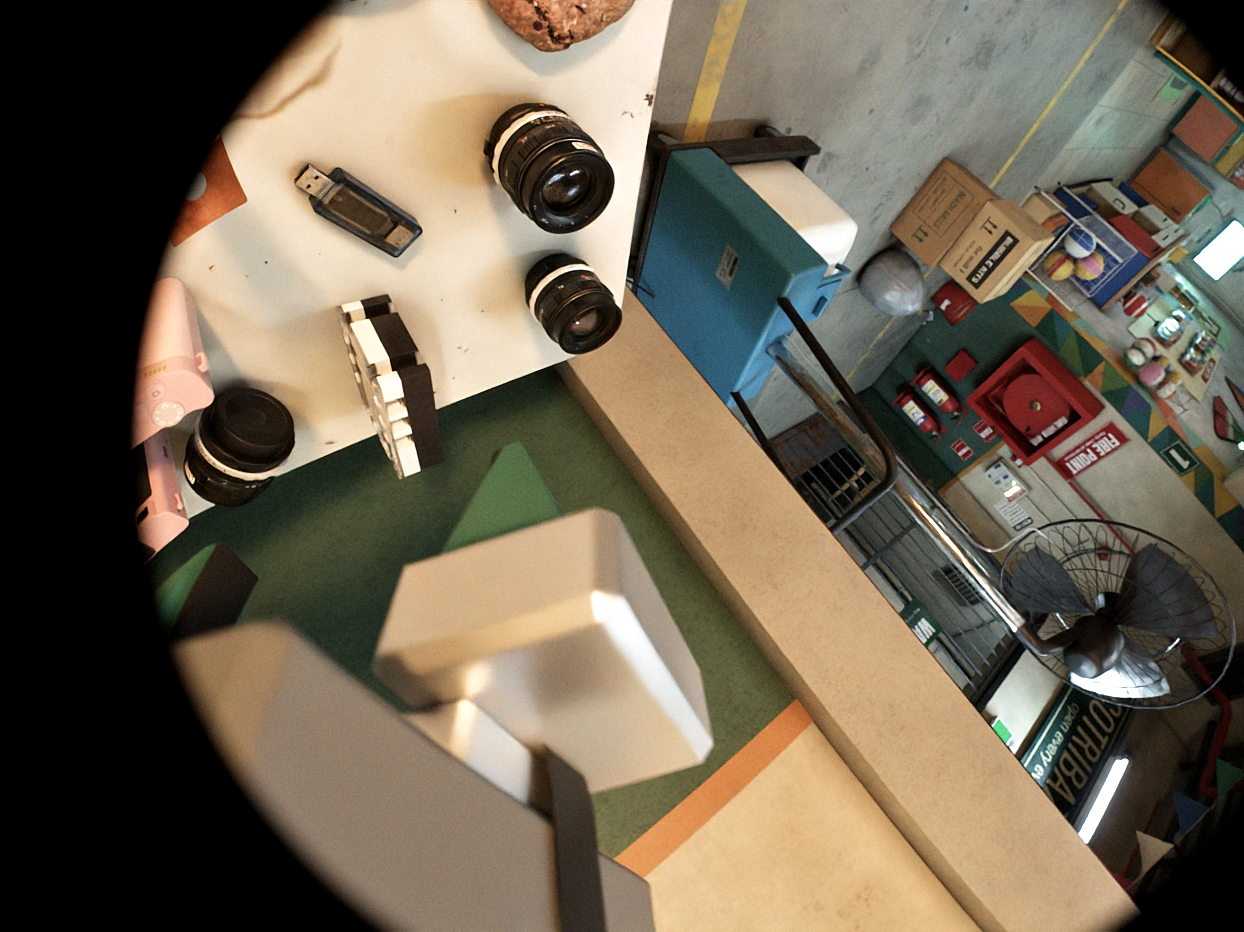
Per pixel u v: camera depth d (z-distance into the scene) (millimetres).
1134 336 3829
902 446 4755
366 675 604
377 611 647
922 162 2167
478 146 289
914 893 664
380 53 215
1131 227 3706
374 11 196
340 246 279
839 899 635
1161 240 3855
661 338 988
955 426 4563
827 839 674
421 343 378
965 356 4184
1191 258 5222
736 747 705
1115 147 3851
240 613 71
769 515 855
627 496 856
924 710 758
